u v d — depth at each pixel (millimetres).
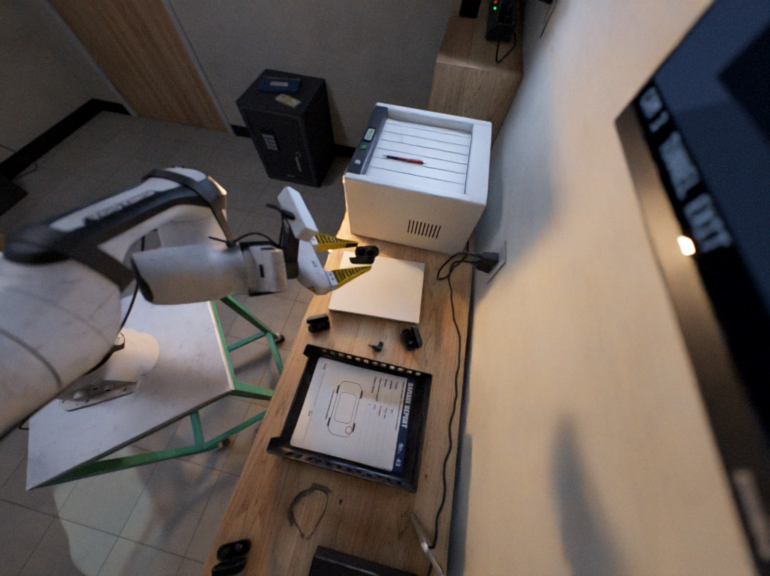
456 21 1017
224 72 1830
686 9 281
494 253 675
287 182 2040
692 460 189
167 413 600
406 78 1612
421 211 740
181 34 1670
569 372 335
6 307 209
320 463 566
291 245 408
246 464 596
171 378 635
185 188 351
